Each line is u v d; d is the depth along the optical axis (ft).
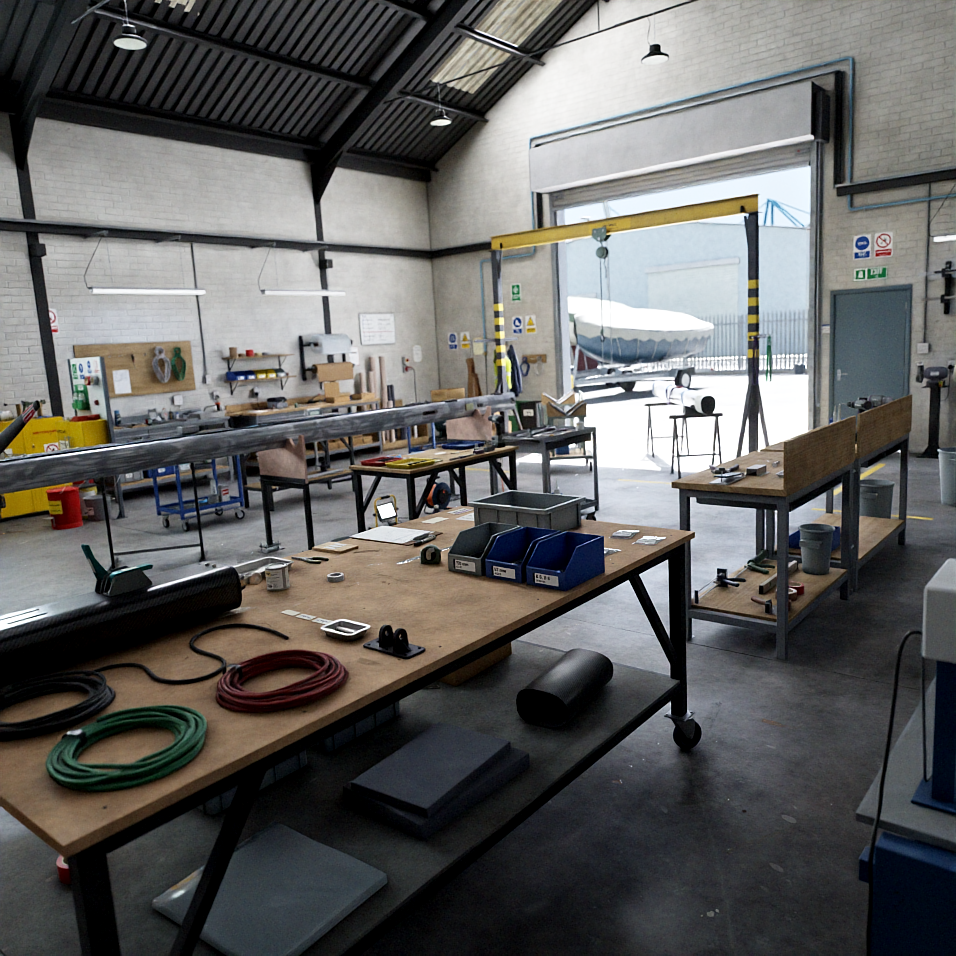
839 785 9.878
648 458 36.354
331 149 40.620
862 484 20.999
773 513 17.744
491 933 7.743
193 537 25.620
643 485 29.999
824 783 9.939
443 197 47.468
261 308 39.753
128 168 34.221
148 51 31.262
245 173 38.591
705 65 36.634
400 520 26.371
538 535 9.382
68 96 31.527
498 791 8.266
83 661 7.113
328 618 7.882
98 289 31.611
